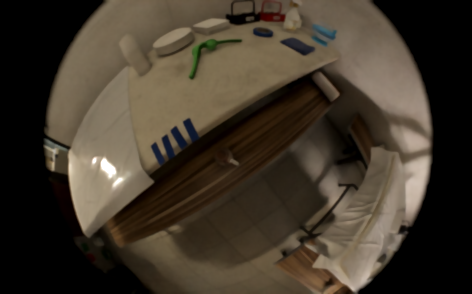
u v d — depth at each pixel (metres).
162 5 0.305
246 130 0.647
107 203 0.234
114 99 0.391
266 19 0.561
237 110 0.371
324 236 0.350
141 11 0.246
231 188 0.563
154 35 0.492
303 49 0.441
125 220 0.466
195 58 0.384
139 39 0.432
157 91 0.379
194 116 0.341
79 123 0.385
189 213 0.521
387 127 0.463
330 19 0.385
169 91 0.375
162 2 0.282
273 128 0.649
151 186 0.557
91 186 0.251
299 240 0.752
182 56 0.441
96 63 0.276
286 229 0.842
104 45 0.236
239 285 0.610
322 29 0.396
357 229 0.237
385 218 0.177
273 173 1.002
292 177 0.986
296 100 0.705
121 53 0.406
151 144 0.318
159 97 0.369
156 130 0.331
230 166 0.594
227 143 0.628
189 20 0.550
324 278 0.288
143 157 0.306
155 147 0.313
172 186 0.562
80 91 0.268
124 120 0.346
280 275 0.644
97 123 0.355
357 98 0.675
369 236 0.167
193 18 0.550
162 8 0.329
